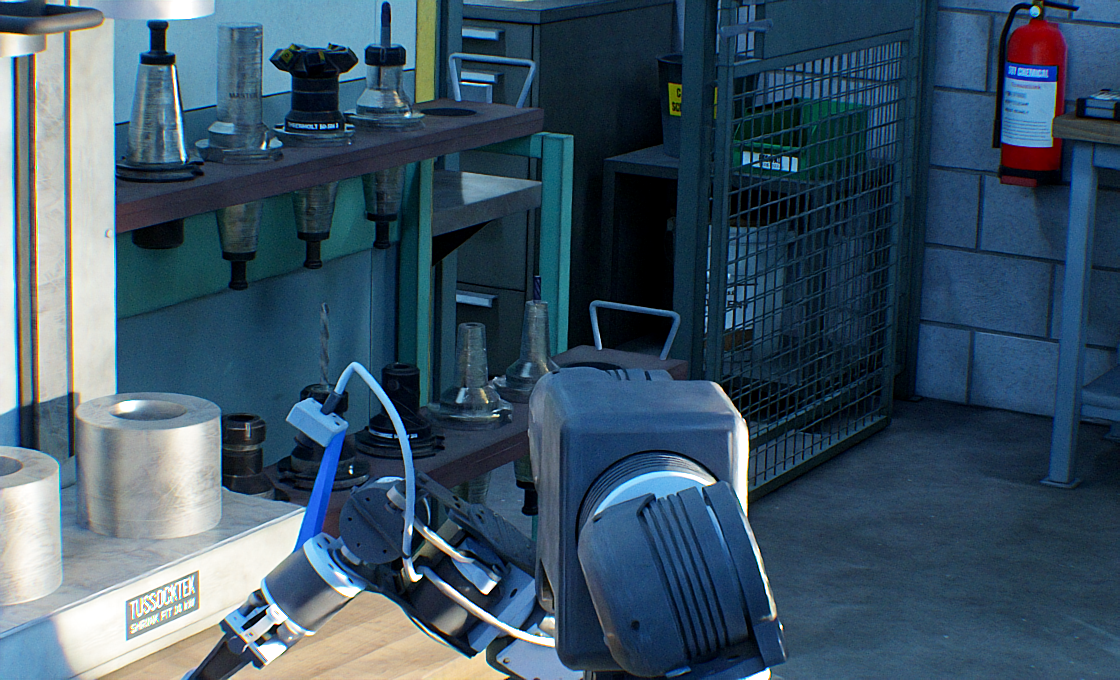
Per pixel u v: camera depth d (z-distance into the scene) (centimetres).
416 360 342.0
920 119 646.9
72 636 204.3
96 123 232.5
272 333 318.9
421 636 220.9
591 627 162.5
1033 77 617.8
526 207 427.0
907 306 656.9
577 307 656.6
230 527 225.8
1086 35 626.5
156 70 268.4
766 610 150.7
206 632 219.9
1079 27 626.9
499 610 190.6
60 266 229.1
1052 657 478.7
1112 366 639.4
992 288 651.5
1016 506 574.4
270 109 311.8
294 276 321.4
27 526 203.5
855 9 580.5
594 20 643.2
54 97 225.0
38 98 223.1
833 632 490.1
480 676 219.5
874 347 664.7
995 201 646.7
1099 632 492.8
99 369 238.0
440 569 189.0
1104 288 636.6
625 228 673.6
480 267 641.6
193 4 213.7
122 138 287.6
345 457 267.0
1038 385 650.3
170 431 220.1
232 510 230.7
